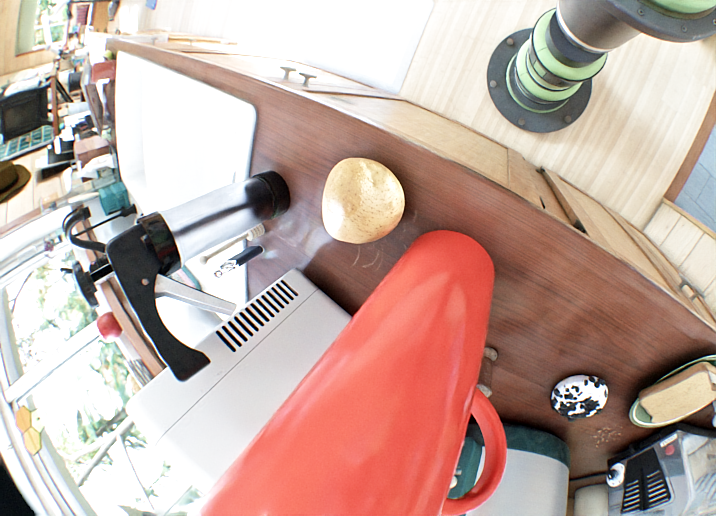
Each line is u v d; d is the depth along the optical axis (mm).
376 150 251
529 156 1010
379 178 217
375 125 253
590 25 203
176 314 527
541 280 239
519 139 1000
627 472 230
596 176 930
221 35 1306
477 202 235
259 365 217
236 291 540
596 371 251
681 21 93
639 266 377
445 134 607
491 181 237
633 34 176
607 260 208
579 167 946
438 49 971
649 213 879
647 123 765
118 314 390
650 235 847
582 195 792
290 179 304
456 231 253
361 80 1131
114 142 594
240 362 207
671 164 770
